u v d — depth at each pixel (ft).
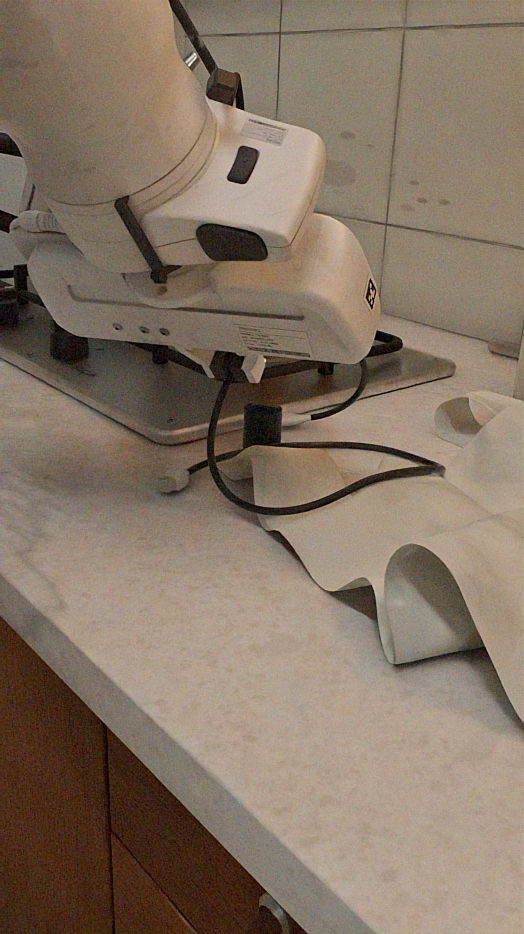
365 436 2.115
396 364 2.568
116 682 1.198
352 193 3.339
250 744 1.092
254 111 3.657
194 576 1.468
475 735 1.125
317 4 3.260
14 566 1.474
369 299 1.502
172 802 1.447
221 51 3.731
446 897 0.893
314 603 1.404
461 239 3.001
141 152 1.182
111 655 1.253
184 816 1.424
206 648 1.278
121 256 1.322
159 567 1.491
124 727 1.208
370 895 0.892
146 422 2.035
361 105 3.207
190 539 1.589
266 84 3.565
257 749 1.084
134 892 1.666
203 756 1.069
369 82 3.154
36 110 1.091
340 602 1.410
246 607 1.385
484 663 1.271
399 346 2.595
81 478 1.819
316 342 1.530
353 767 1.062
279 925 1.230
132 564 1.497
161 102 1.163
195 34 1.212
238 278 1.416
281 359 2.558
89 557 1.513
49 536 1.578
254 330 1.554
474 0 2.758
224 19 3.671
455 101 2.895
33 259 1.580
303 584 1.458
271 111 3.578
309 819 0.982
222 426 2.073
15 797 2.120
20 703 1.932
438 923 0.864
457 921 0.867
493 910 0.881
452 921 0.867
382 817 0.989
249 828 1.002
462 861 0.936
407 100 3.043
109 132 1.142
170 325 1.626
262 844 0.987
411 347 2.907
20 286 3.052
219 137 1.295
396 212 3.194
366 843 0.954
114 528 1.617
